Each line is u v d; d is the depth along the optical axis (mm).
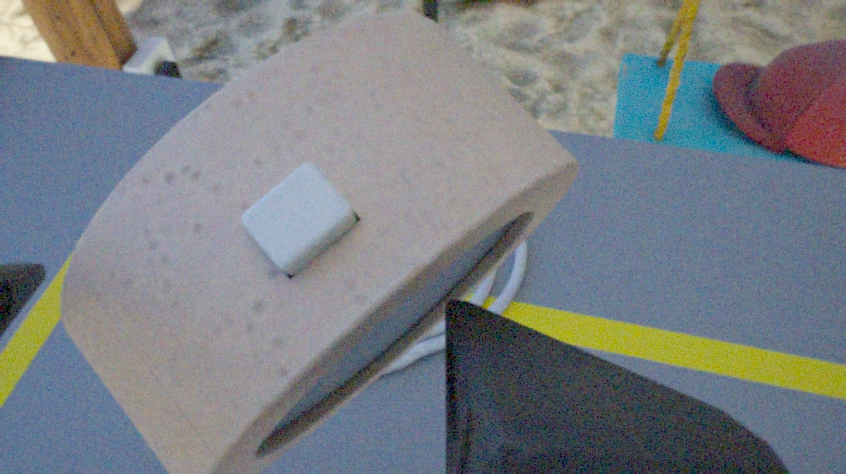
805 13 1764
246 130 90
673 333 375
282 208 83
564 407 62
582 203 441
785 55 738
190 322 89
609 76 1625
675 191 445
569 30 1763
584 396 66
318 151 90
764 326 376
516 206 102
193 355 90
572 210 438
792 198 437
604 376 75
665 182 450
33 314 401
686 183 449
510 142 101
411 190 89
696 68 845
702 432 59
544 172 100
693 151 468
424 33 111
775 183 446
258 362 86
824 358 362
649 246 416
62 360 380
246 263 87
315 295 85
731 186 446
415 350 363
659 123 751
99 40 922
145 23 1861
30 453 345
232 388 87
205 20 1860
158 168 91
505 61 1683
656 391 71
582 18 1793
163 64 996
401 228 87
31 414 360
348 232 86
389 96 96
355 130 92
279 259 81
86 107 527
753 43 1689
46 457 344
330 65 96
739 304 386
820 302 385
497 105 107
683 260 408
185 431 94
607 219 432
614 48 1698
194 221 89
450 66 107
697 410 65
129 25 1862
